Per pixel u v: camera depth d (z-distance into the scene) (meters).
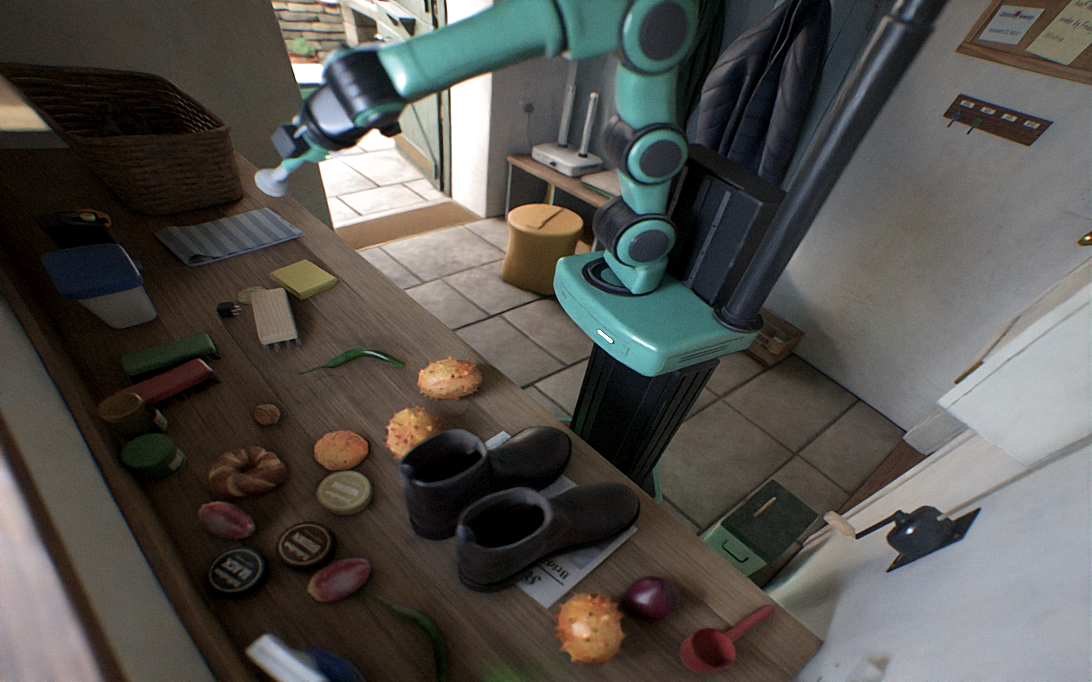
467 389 0.847
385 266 2.521
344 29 4.037
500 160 2.681
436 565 0.698
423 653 0.618
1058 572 0.405
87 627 0.323
